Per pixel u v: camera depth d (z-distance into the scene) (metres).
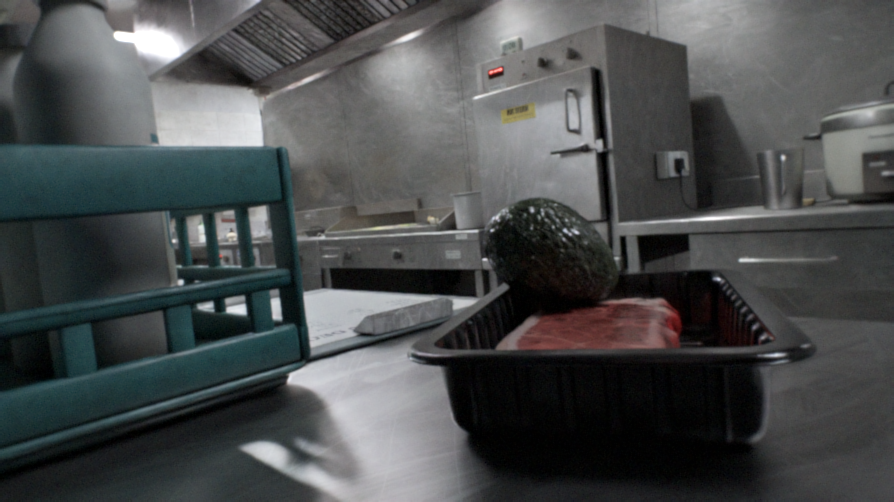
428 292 3.539
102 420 0.291
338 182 4.174
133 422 0.309
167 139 5.986
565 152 1.903
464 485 0.220
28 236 0.396
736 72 2.225
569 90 1.882
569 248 0.379
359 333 0.491
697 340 0.379
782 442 0.230
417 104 3.495
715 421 0.224
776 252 1.529
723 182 2.282
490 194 2.193
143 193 0.305
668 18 2.382
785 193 1.648
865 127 1.516
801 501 0.188
